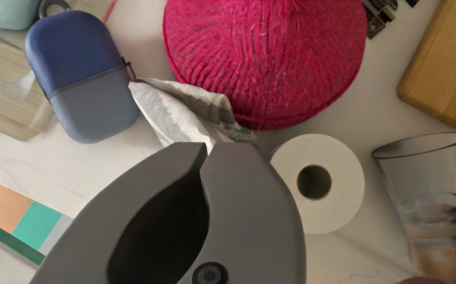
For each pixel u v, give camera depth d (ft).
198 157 0.461
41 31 1.145
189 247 0.461
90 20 1.195
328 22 0.898
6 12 1.270
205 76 1.065
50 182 1.306
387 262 1.332
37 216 3.469
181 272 0.459
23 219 3.496
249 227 0.327
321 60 0.959
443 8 1.383
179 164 0.434
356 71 1.189
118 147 1.331
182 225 0.435
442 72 1.353
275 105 1.083
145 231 0.374
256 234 0.319
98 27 1.201
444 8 1.382
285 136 1.365
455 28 1.375
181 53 1.093
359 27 1.038
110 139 1.333
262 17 0.859
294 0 0.827
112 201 0.371
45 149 1.317
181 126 0.773
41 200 1.297
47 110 1.320
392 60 1.418
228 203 0.357
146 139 1.339
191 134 0.720
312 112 1.169
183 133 0.759
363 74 1.406
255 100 1.062
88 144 1.327
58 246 0.325
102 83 1.185
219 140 0.768
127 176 0.414
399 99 1.402
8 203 4.162
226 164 0.428
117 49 1.243
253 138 1.289
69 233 0.336
